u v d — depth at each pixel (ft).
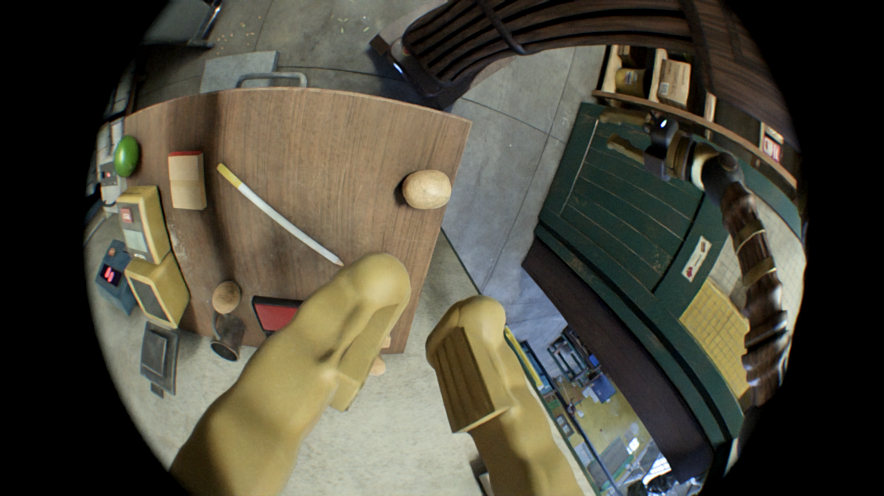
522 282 6.575
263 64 1.827
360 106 0.616
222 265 0.678
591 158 3.906
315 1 1.694
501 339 0.236
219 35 1.170
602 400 7.531
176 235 0.502
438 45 2.037
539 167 4.598
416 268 1.033
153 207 0.334
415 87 2.652
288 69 2.213
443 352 0.227
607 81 3.507
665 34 0.350
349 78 2.670
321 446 0.687
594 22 0.622
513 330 8.159
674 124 0.551
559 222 4.663
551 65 3.383
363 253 0.903
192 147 0.408
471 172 4.184
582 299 4.161
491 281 6.044
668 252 2.413
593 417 14.344
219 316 0.780
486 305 0.224
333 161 0.680
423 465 0.769
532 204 5.082
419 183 0.690
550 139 4.303
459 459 0.836
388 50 2.200
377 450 0.784
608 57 3.462
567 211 4.504
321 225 0.780
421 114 0.694
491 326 0.214
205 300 0.703
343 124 0.628
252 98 0.454
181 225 0.502
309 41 2.091
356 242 0.867
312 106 0.559
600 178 3.727
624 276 3.131
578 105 4.027
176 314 0.472
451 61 2.128
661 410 1.839
